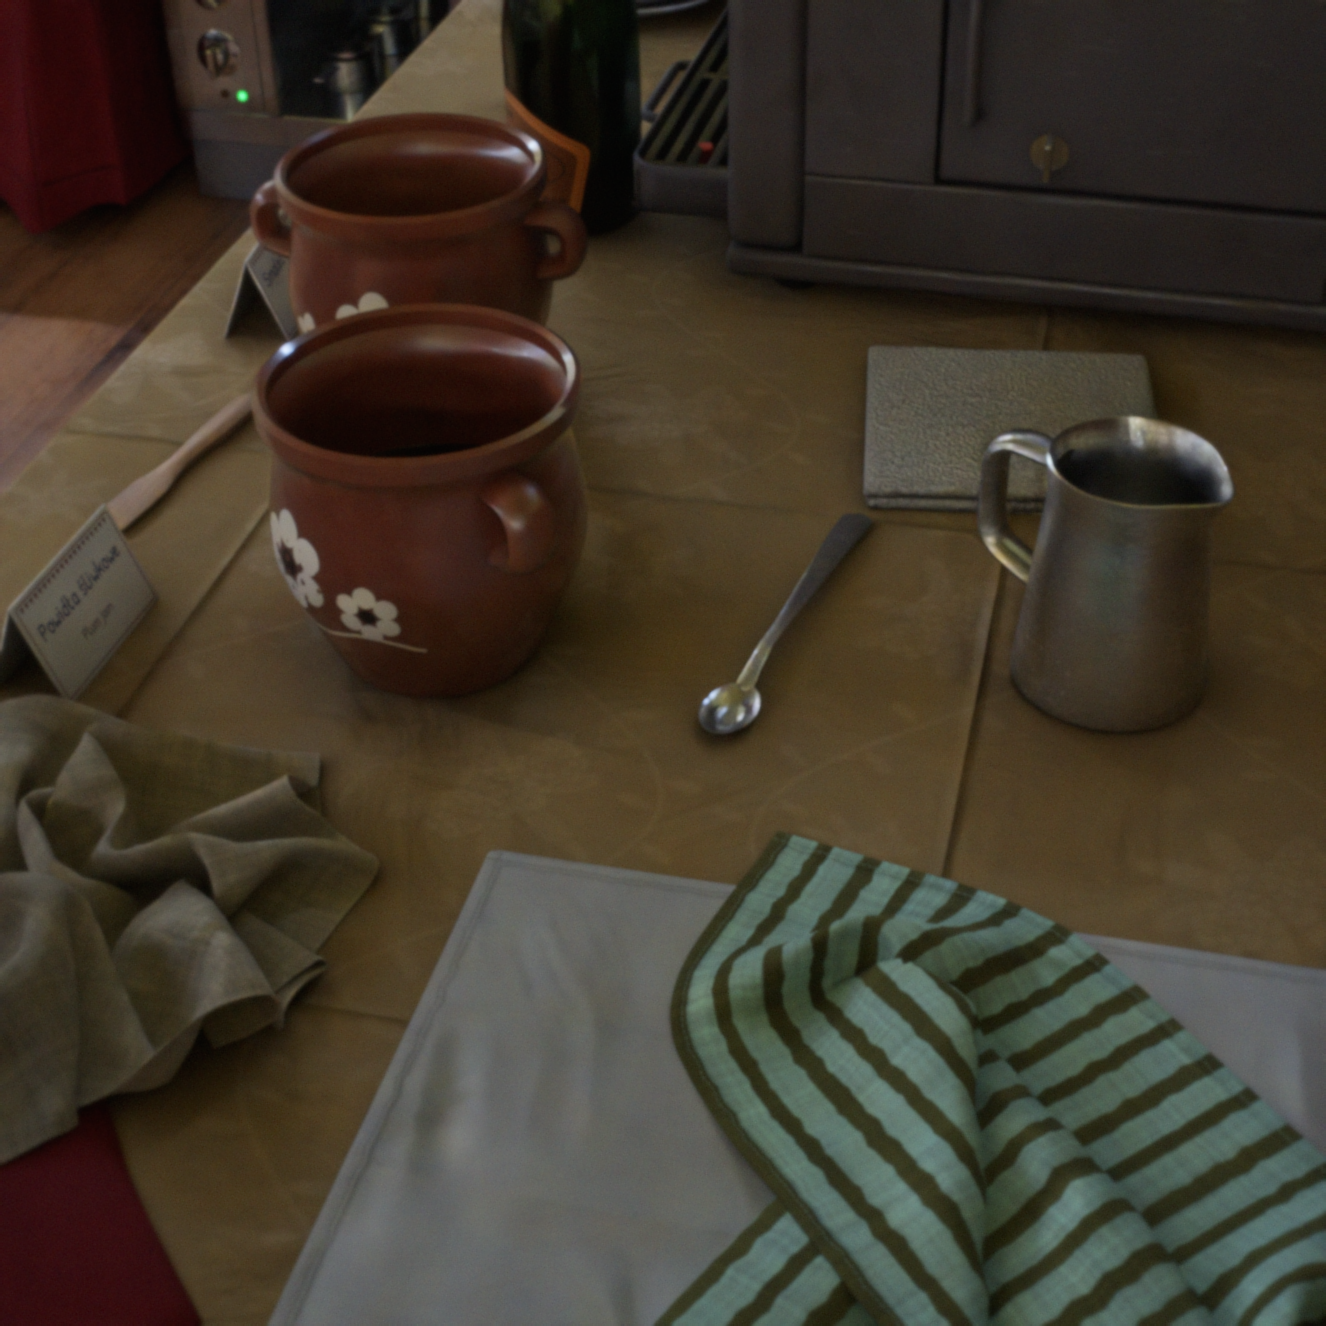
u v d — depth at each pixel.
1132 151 1.160
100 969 0.784
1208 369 1.189
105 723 0.875
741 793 0.889
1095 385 1.152
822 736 0.920
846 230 1.228
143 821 0.869
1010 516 1.065
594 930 0.822
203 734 0.926
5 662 0.947
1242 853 0.855
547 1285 0.686
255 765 0.891
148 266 3.040
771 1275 0.671
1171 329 1.229
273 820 0.849
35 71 2.950
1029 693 0.935
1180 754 0.908
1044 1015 0.780
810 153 1.205
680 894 0.838
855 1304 0.663
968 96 1.137
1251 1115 0.739
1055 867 0.849
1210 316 1.206
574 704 0.941
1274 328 1.229
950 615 0.994
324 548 0.880
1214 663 0.961
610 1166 0.726
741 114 1.201
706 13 1.682
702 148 1.300
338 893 0.839
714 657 0.969
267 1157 0.731
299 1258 0.695
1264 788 0.888
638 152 1.291
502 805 0.885
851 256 1.237
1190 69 1.125
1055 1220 0.687
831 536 1.039
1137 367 1.168
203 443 1.120
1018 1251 0.684
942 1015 0.745
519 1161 0.728
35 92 2.963
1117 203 1.180
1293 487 1.085
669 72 1.434
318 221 1.043
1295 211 1.168
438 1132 0.739
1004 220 1.201
